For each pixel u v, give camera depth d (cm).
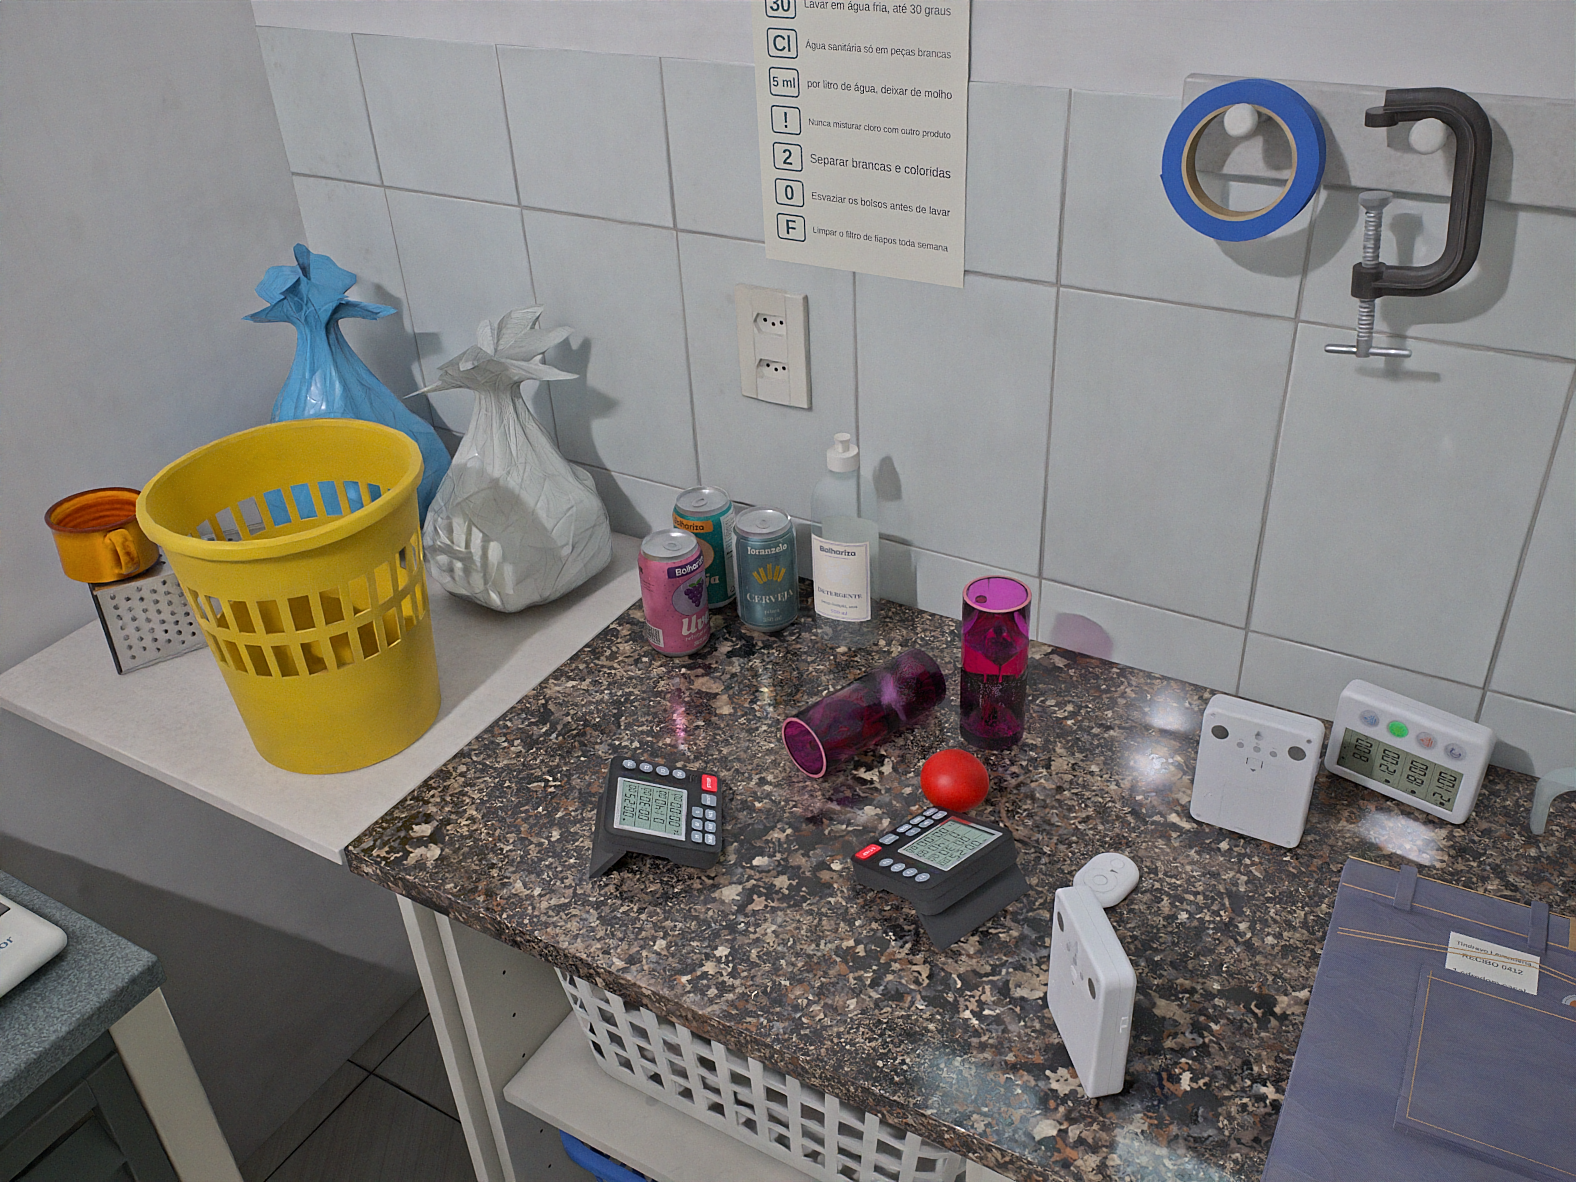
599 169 139.1
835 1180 130.2
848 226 127.2
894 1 114.3
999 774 122.4
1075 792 119.9
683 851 112.7
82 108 139.5
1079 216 115.4
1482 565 112.4
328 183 160.6
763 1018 100.9
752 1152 135.2
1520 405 104.8
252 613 116.7
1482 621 114.7
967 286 124.1
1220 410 117.5
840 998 102.1
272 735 126.4
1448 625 116.4
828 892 111.3
